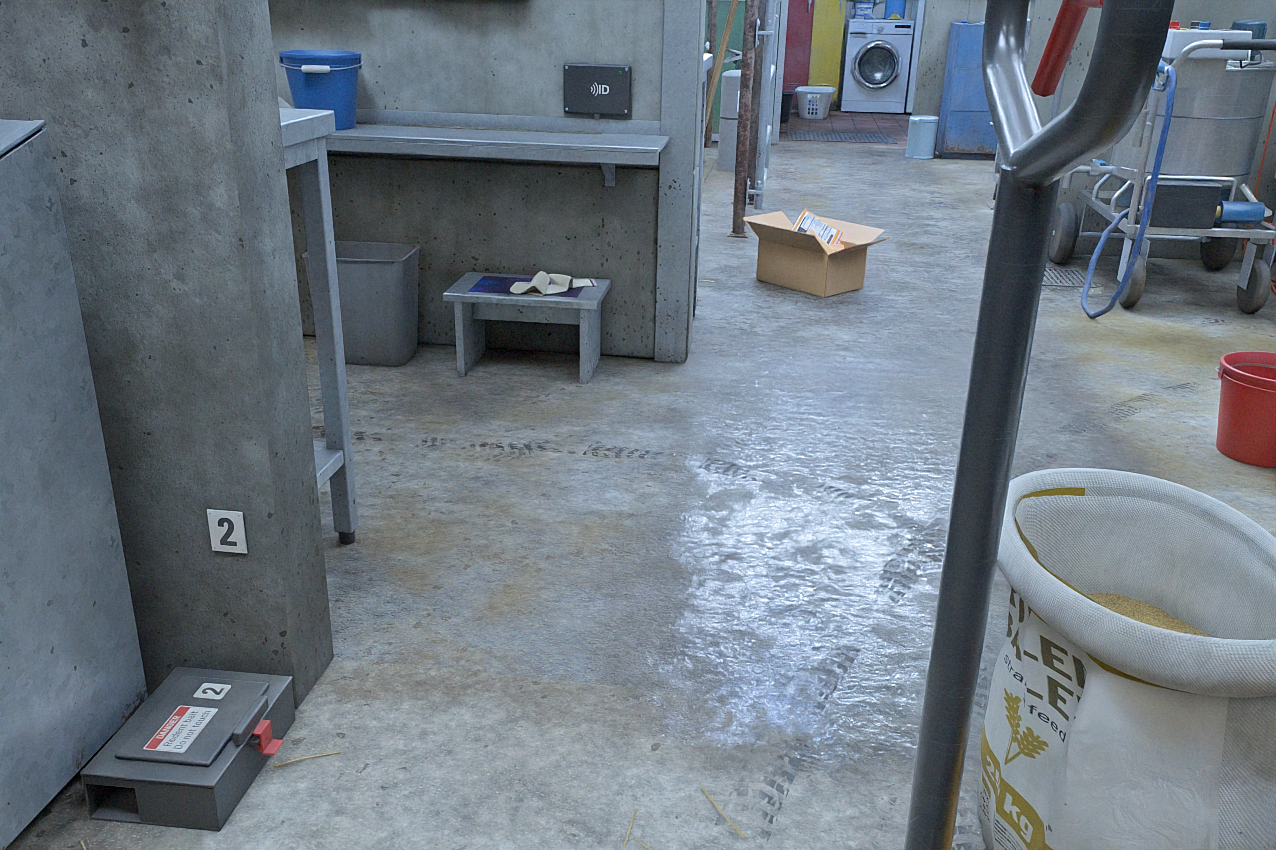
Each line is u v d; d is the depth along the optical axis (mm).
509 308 3312
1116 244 4973
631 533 2367
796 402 3145
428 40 3214
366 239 3468
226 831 1522
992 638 2014
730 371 3389
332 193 3428
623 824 1547
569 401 3114
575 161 3002
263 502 1636
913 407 3127
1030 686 1266
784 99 9680
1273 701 1112
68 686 1491
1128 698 1123
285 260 1612
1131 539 1421
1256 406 2725
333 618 2029
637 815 1564
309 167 1999
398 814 1557
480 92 3247
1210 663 1057
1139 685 1115
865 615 2077
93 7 1399
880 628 2036
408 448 2775
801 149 8174
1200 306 4210
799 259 4276
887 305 4144
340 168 3394
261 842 1504
